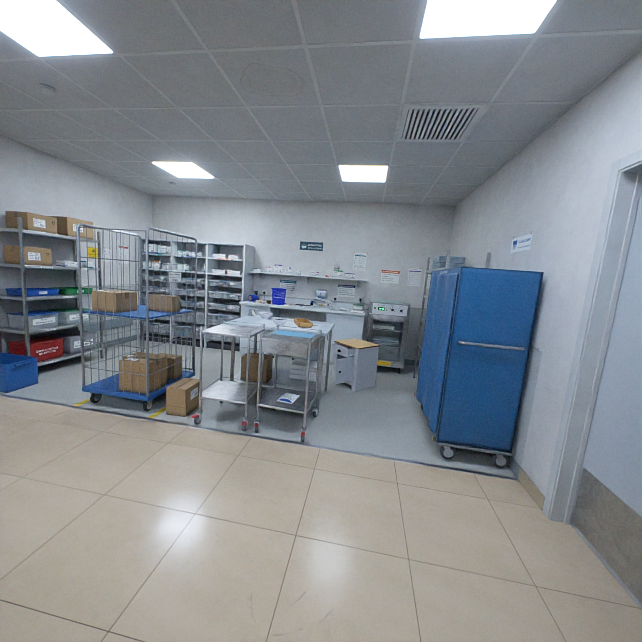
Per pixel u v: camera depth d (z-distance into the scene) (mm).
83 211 4369
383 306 4595
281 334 2780
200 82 2134
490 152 2886
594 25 1456
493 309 2240
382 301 4725
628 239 1639
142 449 2324
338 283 5322
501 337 2255
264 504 1864
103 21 1654
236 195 5264
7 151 3409
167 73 2061
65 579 1343
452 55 1711
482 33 1546
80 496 1819
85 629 1167
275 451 2428
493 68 1788
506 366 2277
